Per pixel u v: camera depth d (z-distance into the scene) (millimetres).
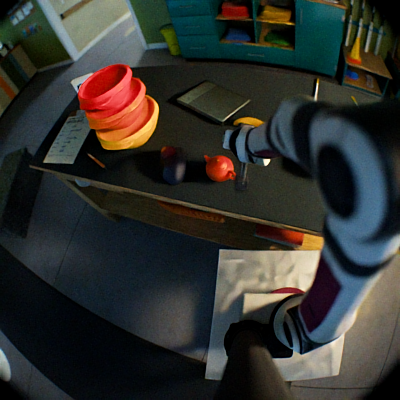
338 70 1926
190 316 1286
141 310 1351
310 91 821
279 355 362
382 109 78
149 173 783
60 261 1609
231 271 643
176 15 1786
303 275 593
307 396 894
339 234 130
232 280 631
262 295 433
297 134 155
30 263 1657
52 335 1341
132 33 3235
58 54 3116
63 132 1003
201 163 760
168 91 962
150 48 2745
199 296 1331
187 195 719
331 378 910
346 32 1556
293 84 853
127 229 1617
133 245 1556
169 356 1187
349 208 94
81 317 1381
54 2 2221
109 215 1533
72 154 911
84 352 1259
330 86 818
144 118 755
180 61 2431
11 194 1643
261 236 1105
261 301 427
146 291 1401
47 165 931
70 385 1139
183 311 1307
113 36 3389
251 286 613
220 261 662
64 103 2605
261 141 251
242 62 2189
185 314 1297
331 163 100
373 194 77
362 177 81
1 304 1524
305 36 1564
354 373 874
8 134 2748
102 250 1583
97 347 1268
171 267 1442
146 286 1416
